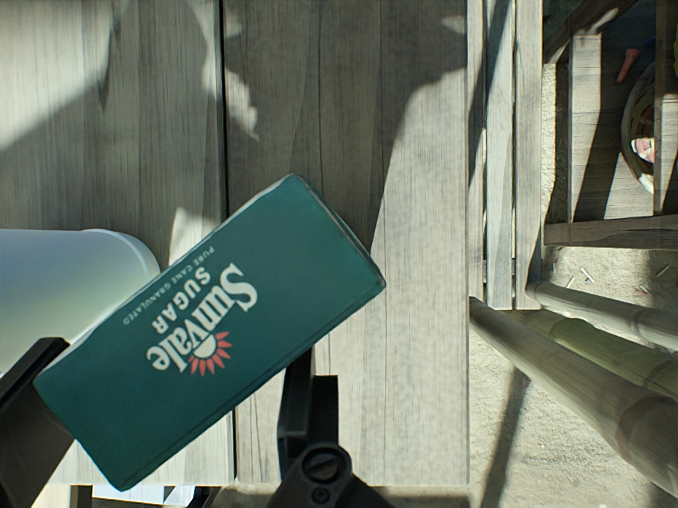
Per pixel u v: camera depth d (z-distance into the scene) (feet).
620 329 1.352
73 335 0.700
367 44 0.921
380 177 0.932
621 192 2.932
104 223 0.968
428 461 0.957
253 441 0.975
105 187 0.964
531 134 2.056
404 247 0.937
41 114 0.963
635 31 2.879
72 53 0.953
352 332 0.952
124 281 0.813
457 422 0.949
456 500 3.556
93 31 0.949
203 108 0.945
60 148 0.965
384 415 0.957
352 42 0.922
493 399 3.501
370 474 0.965
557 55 3.196
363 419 0.960
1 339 0.541
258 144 0.942
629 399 0.559
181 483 0.988
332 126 0.932
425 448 0.956
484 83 3.387
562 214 3.405
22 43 0.958
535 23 2.032
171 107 0.948
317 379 0.414
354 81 0.926
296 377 0.378
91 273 0.722
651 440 0.493
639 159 2.898
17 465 0.371
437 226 0.931
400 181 0.931
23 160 0.970
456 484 0.956
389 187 0.933
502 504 3.538
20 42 0.958
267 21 0.929
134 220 0.964
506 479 3.527
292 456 0.336
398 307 0.944
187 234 0.960
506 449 3.515
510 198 2.074
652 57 2.881
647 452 0.493
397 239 0.937
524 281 2.090
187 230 0.959
